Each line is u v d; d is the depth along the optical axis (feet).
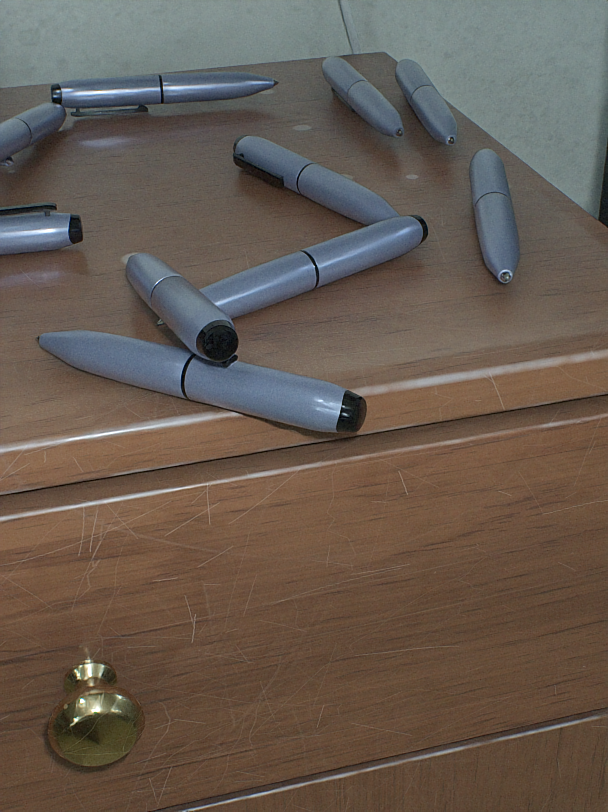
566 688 1.677
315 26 2.670
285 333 1.473
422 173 1.948
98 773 1.521
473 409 1.403
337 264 1.560
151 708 1.487
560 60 2.870
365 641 1.525
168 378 1.311
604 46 2.882
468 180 1.915
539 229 1.735
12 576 1.328
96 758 1.362
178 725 1.514
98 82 2.215
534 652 1.621
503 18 2.777
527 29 2.807
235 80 2.259
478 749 1.695
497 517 1.475
